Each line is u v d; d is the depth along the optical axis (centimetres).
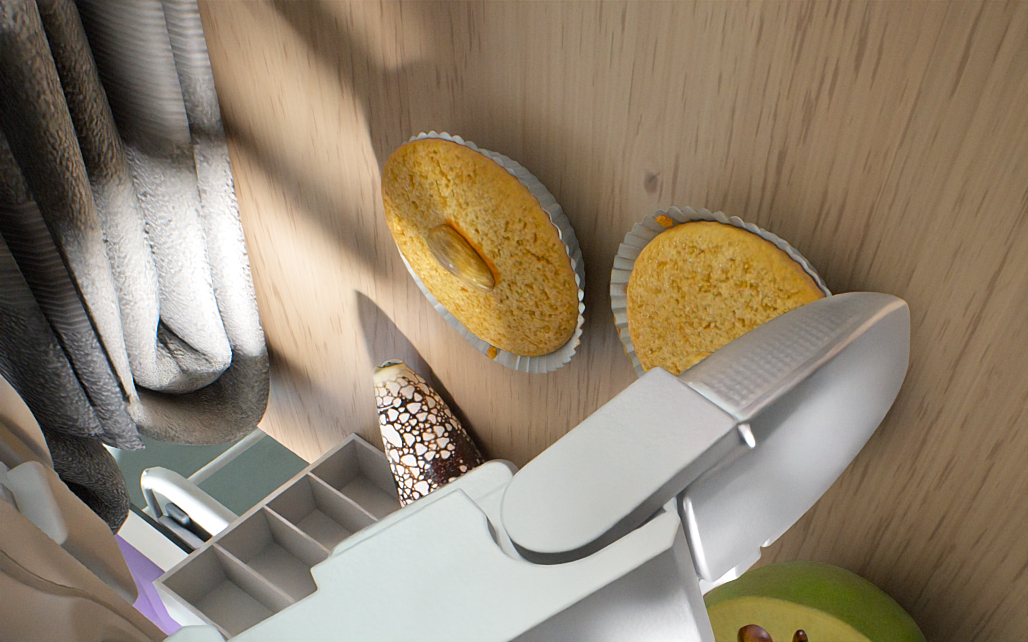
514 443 36.0
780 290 22.4
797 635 26.8
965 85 18.8
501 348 30.1
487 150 27.0
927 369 23.5
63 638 9.2
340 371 39.9
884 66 19.4
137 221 33.7
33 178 30.5
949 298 21.9
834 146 21.1
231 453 65.6
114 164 31.7
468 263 27.0
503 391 34.2
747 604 26.9
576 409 32.5
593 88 23.7
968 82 18.7
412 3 25.2
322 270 35.8
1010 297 21.1
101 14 28.8
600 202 26.0
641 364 27.2
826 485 13.0
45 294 30.8
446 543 10.5
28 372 31.9
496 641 9.7
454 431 35.6
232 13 29.4
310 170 32.3
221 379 43.0
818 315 11.9
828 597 26.3
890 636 26.0
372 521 40.5
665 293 24.3
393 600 10.2
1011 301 21.1
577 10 22.6
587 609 10.0
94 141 30.8
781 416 11.2
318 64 28.7
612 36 22.5
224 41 30.5
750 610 27.0
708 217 22.9
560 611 9.8
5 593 9.3
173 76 30.2
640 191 25.0
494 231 26.4
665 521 10.2
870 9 18.9
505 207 25.9
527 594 10.0
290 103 30.6
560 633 10.1
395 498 43.9
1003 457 23.9
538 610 9.9
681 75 22.1
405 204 27.7
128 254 34.3
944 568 27.5
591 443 11.0
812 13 19.5
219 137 33.2
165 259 36.0
